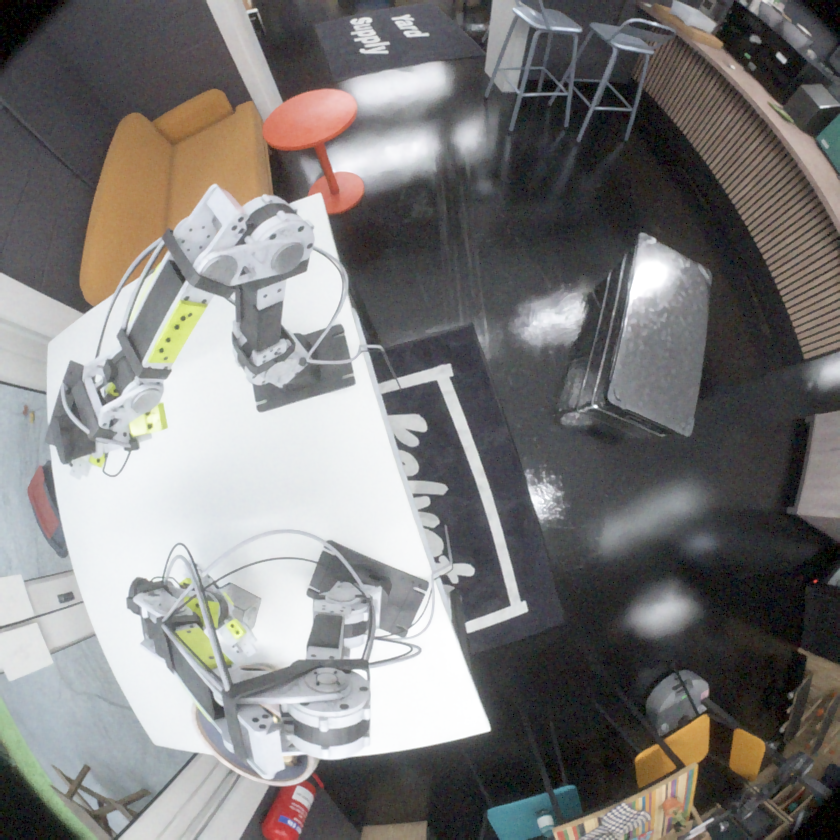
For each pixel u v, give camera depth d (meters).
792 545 1.448
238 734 0.200
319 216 0.742
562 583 1.473
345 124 1.155
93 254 0.871
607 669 1.405
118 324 0.720
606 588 1.464
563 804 0.899
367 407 0.684
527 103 1.836
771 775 1.006
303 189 1.746
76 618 0.645
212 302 0.719
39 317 0.684
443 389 1.582
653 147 1.796
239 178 1.280
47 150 0.612
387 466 0.670
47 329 0.722
